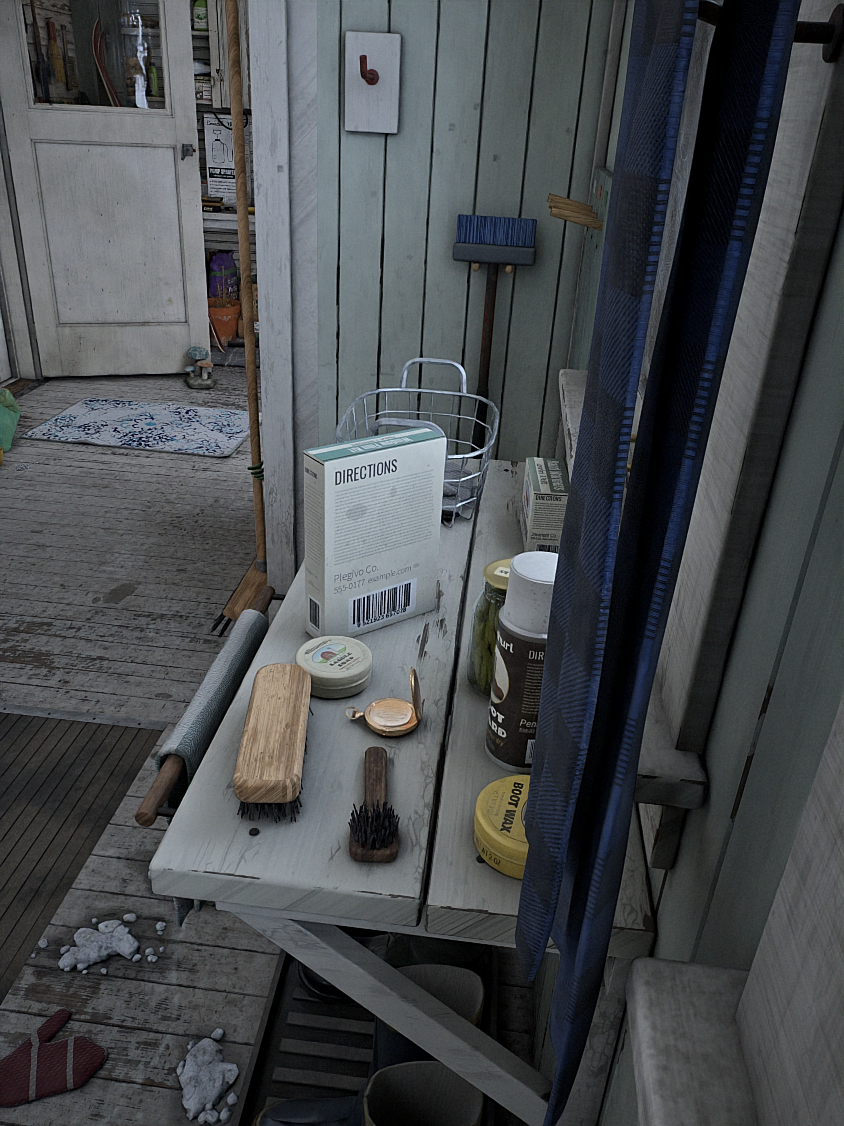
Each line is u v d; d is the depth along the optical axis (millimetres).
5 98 3849
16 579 2647
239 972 1494
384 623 978
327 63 1617
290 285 1798
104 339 4419
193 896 670
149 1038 1381
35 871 1662
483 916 640
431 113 1636
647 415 429
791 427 450
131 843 1738
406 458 900
